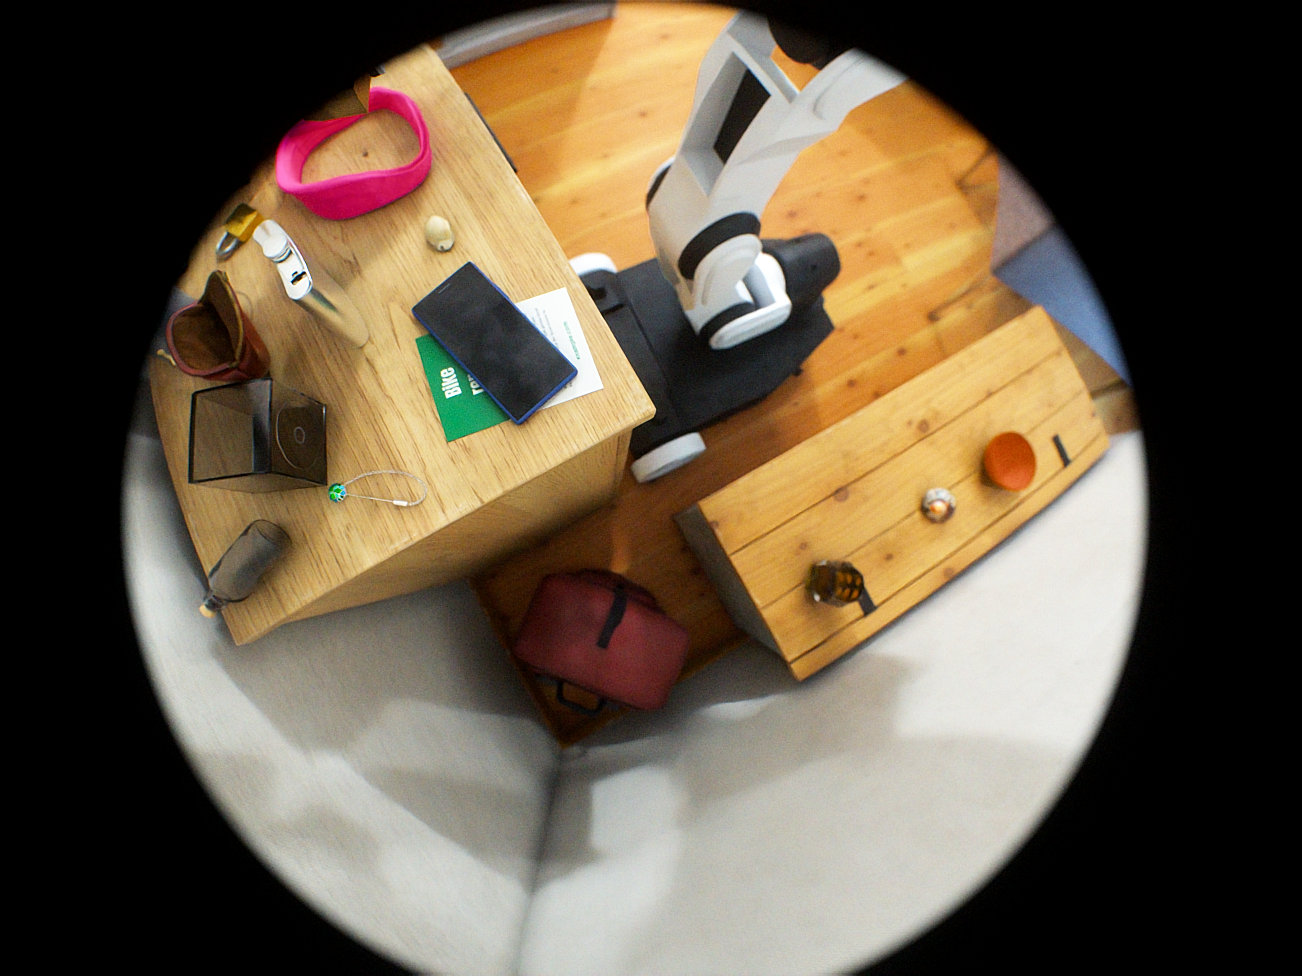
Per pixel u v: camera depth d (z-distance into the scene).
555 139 1.327
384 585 0.567
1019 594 0.674
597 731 1.142
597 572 1.030
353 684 0.531
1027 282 1.007
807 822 0.500
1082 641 0.485
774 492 0.817
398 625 0.717
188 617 0.345
